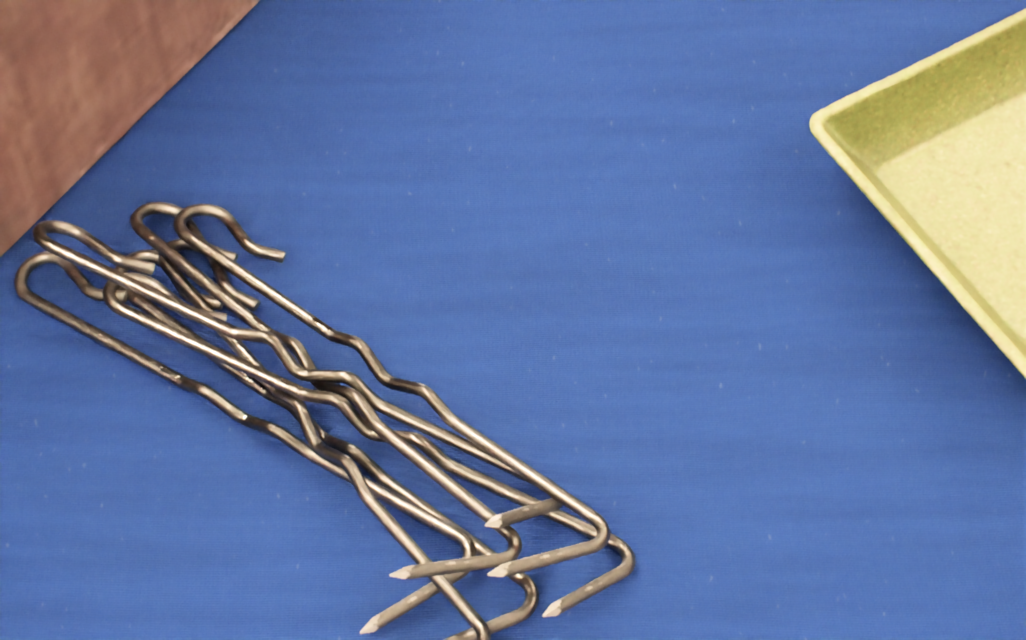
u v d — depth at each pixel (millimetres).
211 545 449
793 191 496
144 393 468
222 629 439
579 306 480
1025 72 503
